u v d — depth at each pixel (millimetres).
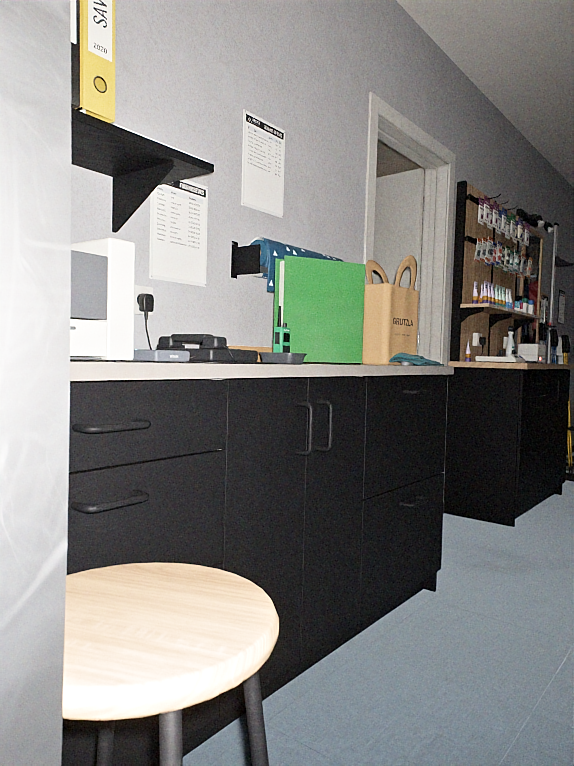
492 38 3137
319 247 2425
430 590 2370
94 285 1076
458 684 1699
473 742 1449
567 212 5588
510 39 3145
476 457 3449
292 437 1534
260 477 1438
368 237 2709
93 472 1064
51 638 313
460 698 1631
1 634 292
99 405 1068
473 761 1382
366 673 1740
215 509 1318
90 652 591
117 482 1106
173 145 1794
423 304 3498
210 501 1304
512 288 4276
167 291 1799
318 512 1646
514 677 1749
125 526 1126
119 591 741
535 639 1991
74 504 1027
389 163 5079
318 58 2359
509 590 2405
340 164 2520
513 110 4007
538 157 4770
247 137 2045
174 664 572
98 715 528
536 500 3847
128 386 1116
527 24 3009
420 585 2360
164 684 542
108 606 697
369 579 1894
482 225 3743
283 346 1691
